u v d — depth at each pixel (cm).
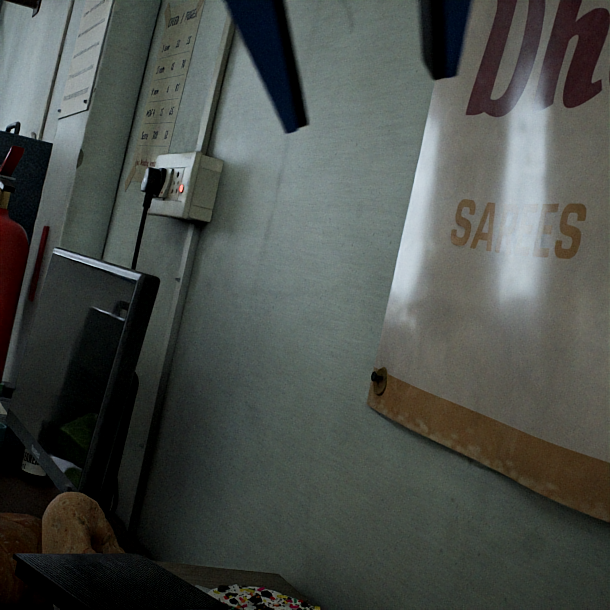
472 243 77.2
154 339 146.3
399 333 84.0
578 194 65.4
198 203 133.7
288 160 114.8
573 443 61.1
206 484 117.6
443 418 75.9
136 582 59.3
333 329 96.7
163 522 128.1
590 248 63.3
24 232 190.1
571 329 63.2
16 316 206.3
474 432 72.3
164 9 180.7
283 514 98.3
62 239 180.8
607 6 66.5
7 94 368.0
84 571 59.0
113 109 182.3
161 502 130.2
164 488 130.2
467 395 73.9
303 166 110.7
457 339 76.3
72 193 180.8
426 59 16.0
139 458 138.2
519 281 70.0
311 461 95.3
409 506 79.0
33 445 119.2
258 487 104.7
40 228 201.1
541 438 64.0
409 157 90.1
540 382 65.1
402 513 79.7
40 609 69.1
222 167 134.6
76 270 122.2
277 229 113.7
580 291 63.2
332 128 105.9
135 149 178.0
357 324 92.6
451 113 83.7
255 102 128.3
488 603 67.9
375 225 93.3
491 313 73.0
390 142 93.8
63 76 263.6
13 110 342.3
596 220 63.5
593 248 63.1
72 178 181.9
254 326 114.0
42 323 130.3
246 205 123.8
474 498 71.8
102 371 102.9
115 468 118.7
